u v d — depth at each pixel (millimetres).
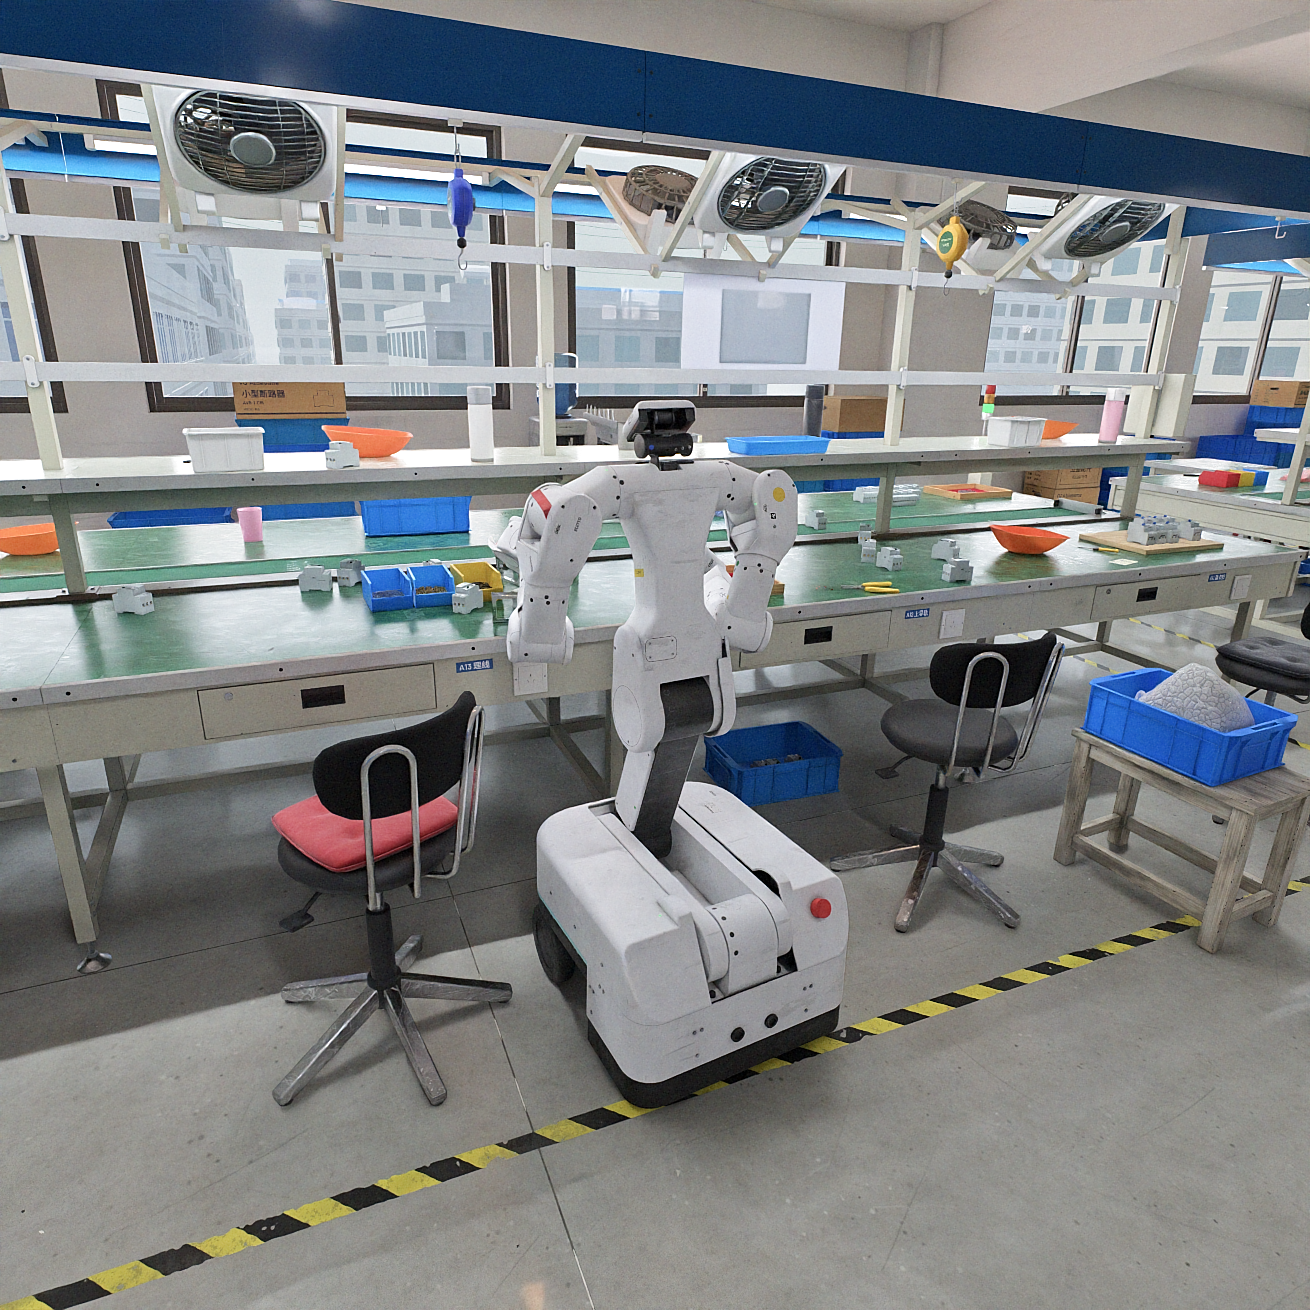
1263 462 8306
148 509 2323
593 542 1600
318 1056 1727
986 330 7265
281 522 3350
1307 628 2558
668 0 5531
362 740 1455
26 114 2506
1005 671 1984
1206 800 2139
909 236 2976
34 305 4853
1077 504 3923
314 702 1973
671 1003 1595
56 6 1494
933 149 2221
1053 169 2380
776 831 1966
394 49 1704
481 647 2050
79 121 2556
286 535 3125
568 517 1559
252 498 2414
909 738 2192
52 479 2060
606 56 1856
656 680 1722
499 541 1928
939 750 2144
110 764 2481
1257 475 4837
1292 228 4053
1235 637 3418
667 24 5572
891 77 6266
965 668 2009
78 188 4675
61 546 2271
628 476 1627
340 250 2302
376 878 1590
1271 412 8438
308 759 2722
